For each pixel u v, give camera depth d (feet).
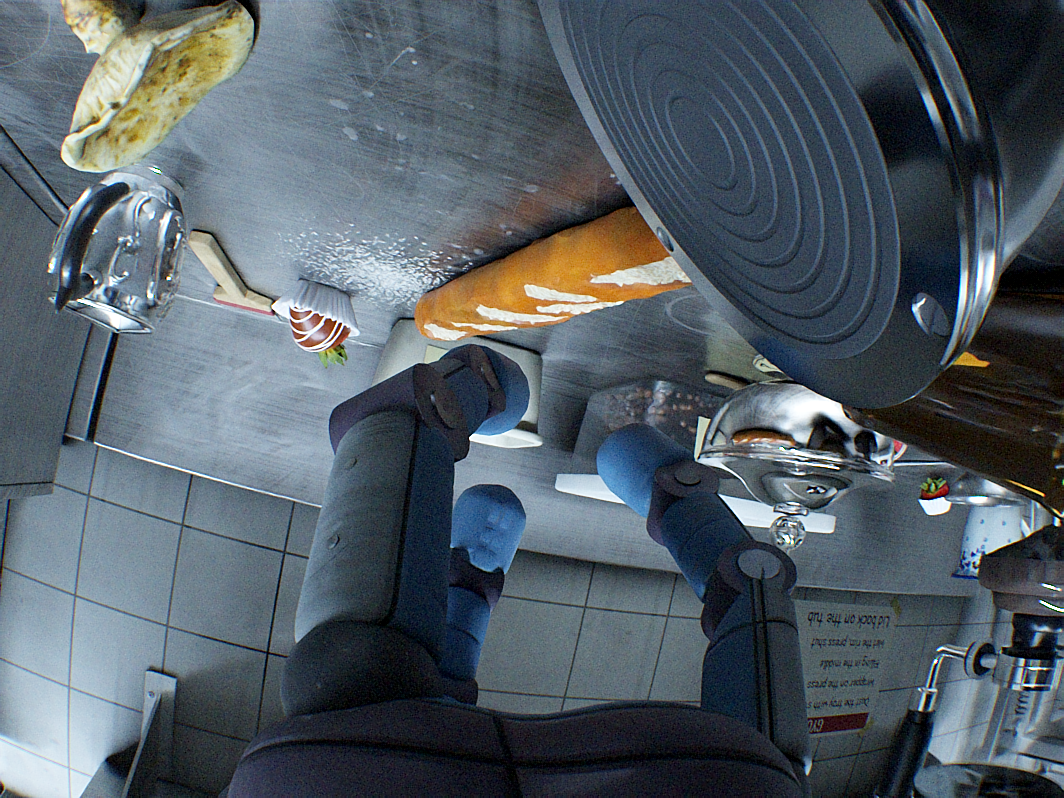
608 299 0.827
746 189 0.249
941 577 2.510
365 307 1.464
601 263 0.753
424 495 0.290
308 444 1.786
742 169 0.242
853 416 0.763
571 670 2.029
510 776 0.169
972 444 0.605
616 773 0.166
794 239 0.238
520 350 1.520
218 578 1.741
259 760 0.177
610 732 0.182
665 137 0.292
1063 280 0.578
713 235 0.312
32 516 1.569
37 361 1.283
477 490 0.578
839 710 2.354
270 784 0.166
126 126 0.499
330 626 0.222
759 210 0.250
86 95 0.413
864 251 0.195
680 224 0.346
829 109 0.166
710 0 0.183
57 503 1.605
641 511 0.521
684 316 1.085
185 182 0.898
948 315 0.168
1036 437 0.524
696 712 0.194
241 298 1.484
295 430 1.780
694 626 2.184
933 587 2.485
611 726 0.185
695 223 0.323
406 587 0.243
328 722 0.183
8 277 1.042
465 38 0.498
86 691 1.539
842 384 0.269
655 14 0.222
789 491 1.067
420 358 1.440
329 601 0.231
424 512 0.281
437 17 0.474
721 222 0.295
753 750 0.178
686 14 0.202
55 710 1.486
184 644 1.676
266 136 0.724
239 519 1.787
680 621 2.169
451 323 1.138
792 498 1.074
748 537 0.433
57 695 1.500
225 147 0.765
